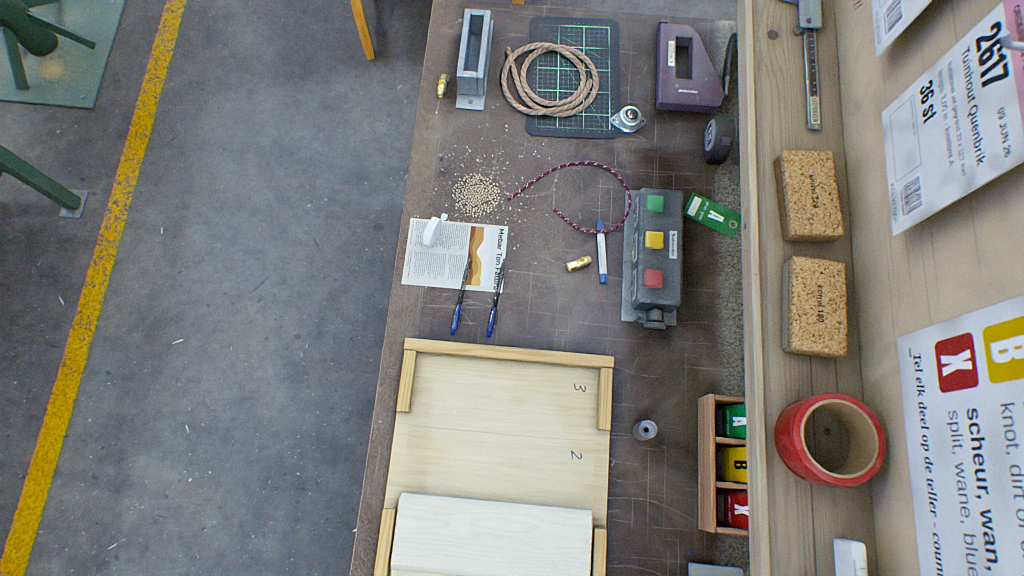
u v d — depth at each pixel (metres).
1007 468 0.519
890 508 0.666
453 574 0.943
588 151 1.177
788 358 0.743
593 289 1.099
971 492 0.556
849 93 0.824
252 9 2.340
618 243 1.125
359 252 2.070
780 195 0.792
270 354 1.970
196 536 1.817
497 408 1.027
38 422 1.905
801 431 0.669
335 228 2.093
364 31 2.139
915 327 0.650
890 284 0.698
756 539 0.683
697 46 1.214
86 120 2.200
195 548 1.808
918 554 0.618
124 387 1.937
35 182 1.906
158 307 2.011
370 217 2.106
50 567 1.791
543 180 1.159
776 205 0.799
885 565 0.666
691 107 1.186
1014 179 0.539
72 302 2.013
